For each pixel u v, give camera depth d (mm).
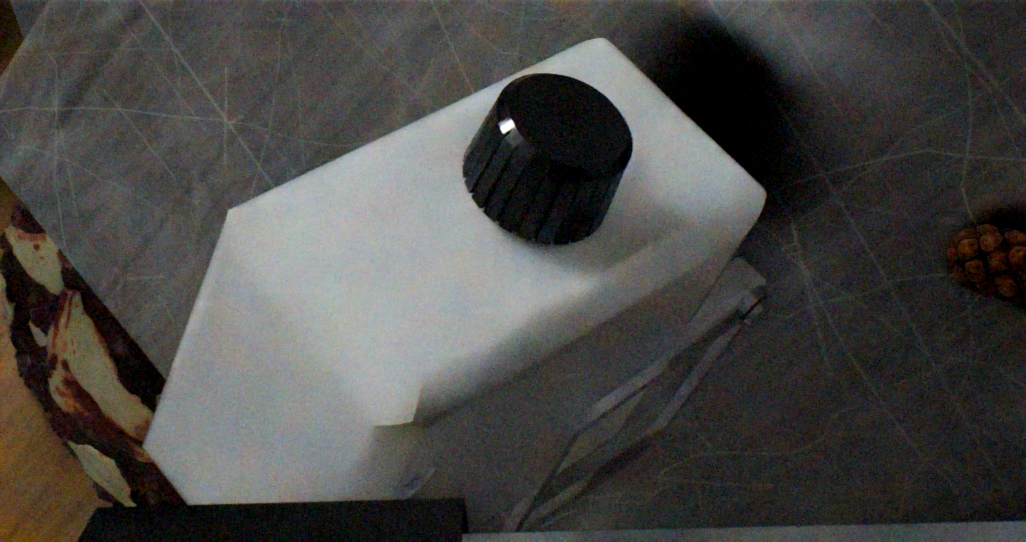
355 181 183
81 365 381
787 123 204
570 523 248
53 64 280
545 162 176
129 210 282
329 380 172
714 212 191
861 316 207
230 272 179
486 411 177
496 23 224
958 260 190
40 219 297
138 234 282
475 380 171
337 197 181
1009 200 191
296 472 180
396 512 69
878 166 199
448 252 179
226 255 178
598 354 188
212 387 187
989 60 186
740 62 205
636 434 235
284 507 71
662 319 195
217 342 184
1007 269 187
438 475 181
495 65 226
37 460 446
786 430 220
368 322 172
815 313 211
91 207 287
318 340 172
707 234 190
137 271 286
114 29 268
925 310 202
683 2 206
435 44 231
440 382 169
